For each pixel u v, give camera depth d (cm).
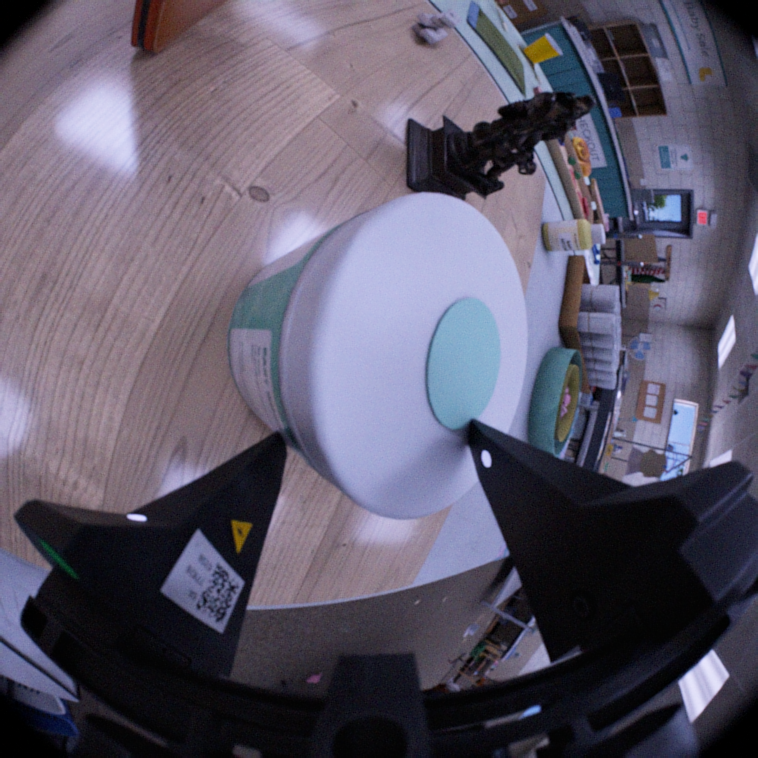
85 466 9.0
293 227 15.1
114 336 9.8
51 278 7.0
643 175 232.4
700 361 366.8
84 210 7.3
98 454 9.6
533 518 5.8
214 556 5.1
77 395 8.7
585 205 60.7
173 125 8.9
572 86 99.2
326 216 16.3
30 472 6.6
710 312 328.1
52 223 6.2
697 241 245.8
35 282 6.3
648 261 227.4
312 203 15.5
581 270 49.7
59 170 5.5
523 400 41.7
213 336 13.3
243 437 15.1
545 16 106.7
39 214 5.5
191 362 12.7
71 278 7.8
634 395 470.5
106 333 9.5
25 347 6.4
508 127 13.2
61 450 8.1
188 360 12.6
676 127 132.2
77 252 7.7
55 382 7.8
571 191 50.4
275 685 100.9
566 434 49.9
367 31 13.9
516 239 33.3
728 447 209.0
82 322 8.6
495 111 28.1
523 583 5.9
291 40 10.7
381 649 164.5
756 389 148.2
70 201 6.6
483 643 394.0
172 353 12.0
